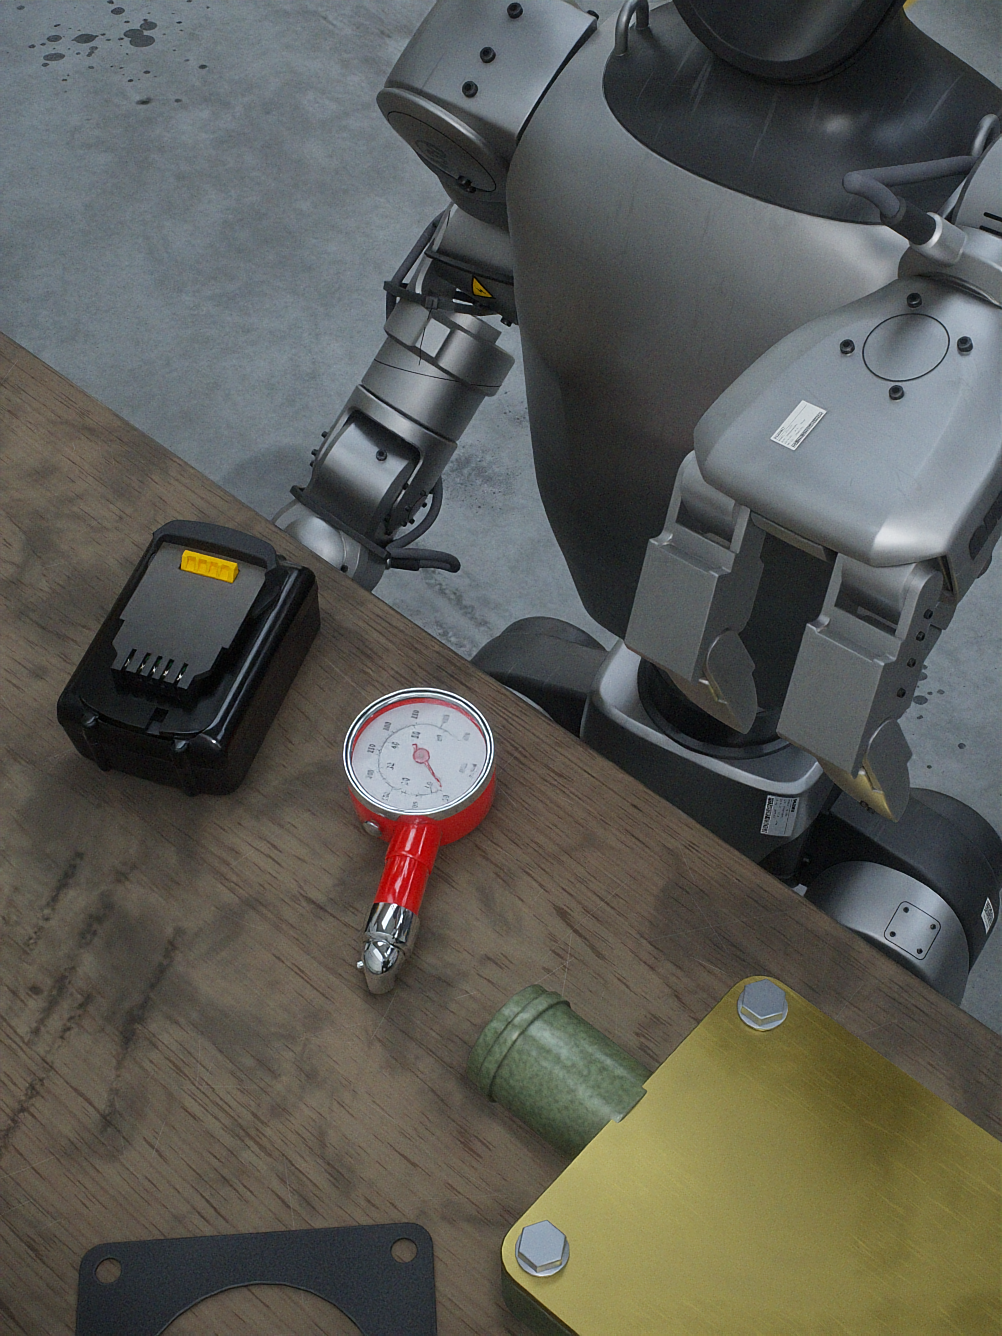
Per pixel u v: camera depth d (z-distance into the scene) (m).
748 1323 0.606
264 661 0.875
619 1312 0.609
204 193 2.478
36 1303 0.752
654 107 0.790
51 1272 0.758
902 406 0.562
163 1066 0.807
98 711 0.856
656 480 0.877
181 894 0.853
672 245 0.793
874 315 0.581
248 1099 0.798
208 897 0.852
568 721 1.143
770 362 0.588
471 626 2.081
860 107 0.760
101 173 2.502
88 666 0.871
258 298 2.369
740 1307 0.609
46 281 2.390
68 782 0.887
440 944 0.838
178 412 2.263
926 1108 0.646
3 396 1.025
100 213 2.459
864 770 0.582
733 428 0.578
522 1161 0.782
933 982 1.065
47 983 0.829
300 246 2.420
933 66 0.778
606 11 2.681
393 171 2.498
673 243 0.793
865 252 0.764
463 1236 0.765
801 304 0.779
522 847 0.865
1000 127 0.780
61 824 0.874
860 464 0.556
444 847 0.865
